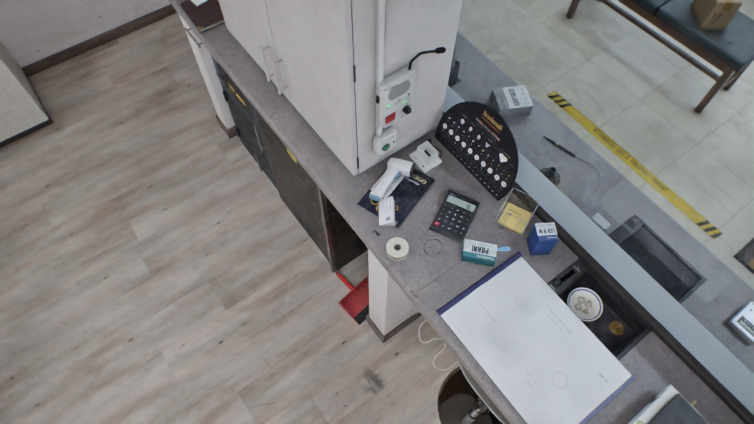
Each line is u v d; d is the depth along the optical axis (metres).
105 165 3.044
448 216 1.743
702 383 1.505
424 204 1.787
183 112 3.252
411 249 1.701
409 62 1.488
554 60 3.539
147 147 3.114
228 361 2.499
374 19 1.297
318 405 2.408
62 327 2.563
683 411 1.385
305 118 1.920
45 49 3.327
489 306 1.603
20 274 2.696
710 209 2.975
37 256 2.749
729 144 3.212
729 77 3.068
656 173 3.092
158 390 2.425
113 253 2.767
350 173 1.844
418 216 1.763
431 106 1.790
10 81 2.785
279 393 2.431
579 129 3.246
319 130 1.857
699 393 1.491
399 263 1.676
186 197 2.947
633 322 1.618
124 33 3.570
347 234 2.497
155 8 3.592
